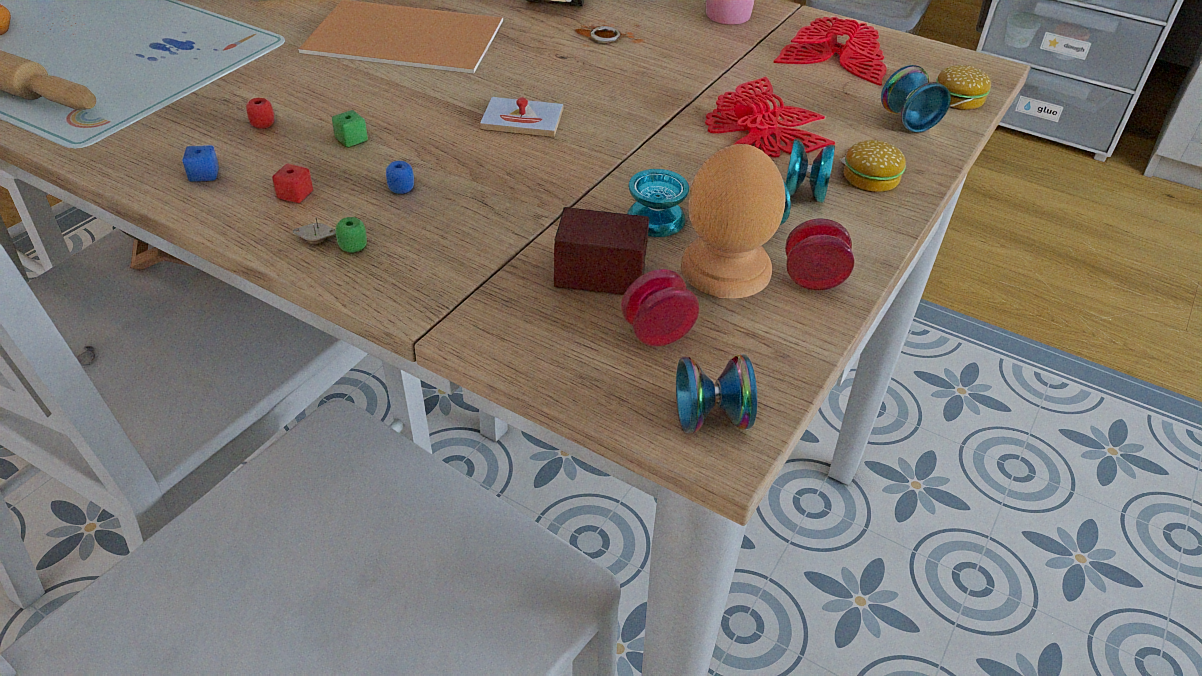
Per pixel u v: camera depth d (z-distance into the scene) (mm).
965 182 2361
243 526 993
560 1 1266
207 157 917
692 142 1019
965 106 1084
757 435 716
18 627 1400
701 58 1161
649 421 722
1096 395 1829
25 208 1504
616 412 728
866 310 826
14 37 1128
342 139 982
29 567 1399
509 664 891
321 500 1021
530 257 864
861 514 1602
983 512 1615
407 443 1083
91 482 1030
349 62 1121
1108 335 1960
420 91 1077
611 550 1531
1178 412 1804
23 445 1070
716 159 746
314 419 1104
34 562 1479
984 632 1449
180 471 1050
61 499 1567
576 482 1629
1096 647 1438
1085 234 2217
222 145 980
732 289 787
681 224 898
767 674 1385
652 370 763
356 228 845
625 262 804
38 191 1508
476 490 1038
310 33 1171
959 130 1056
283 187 902
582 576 963
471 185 945
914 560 1539
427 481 1044
